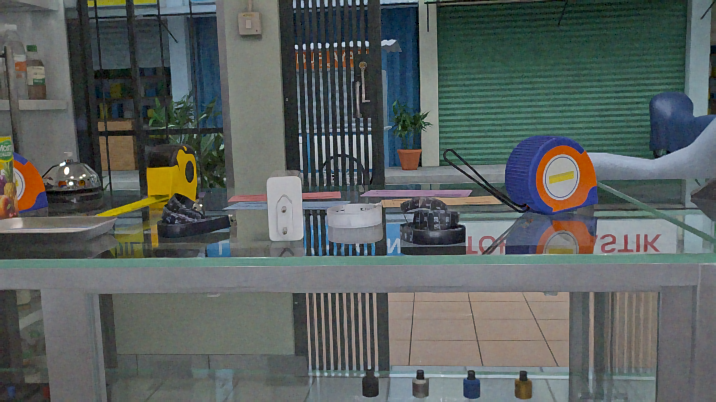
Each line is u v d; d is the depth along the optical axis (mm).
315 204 870
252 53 2597
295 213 637
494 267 558
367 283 571
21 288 603
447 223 603
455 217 608
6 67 1801
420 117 11587
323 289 578
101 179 2401
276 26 2574
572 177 734
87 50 2321
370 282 570
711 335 547
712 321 546
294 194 634
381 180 2653
